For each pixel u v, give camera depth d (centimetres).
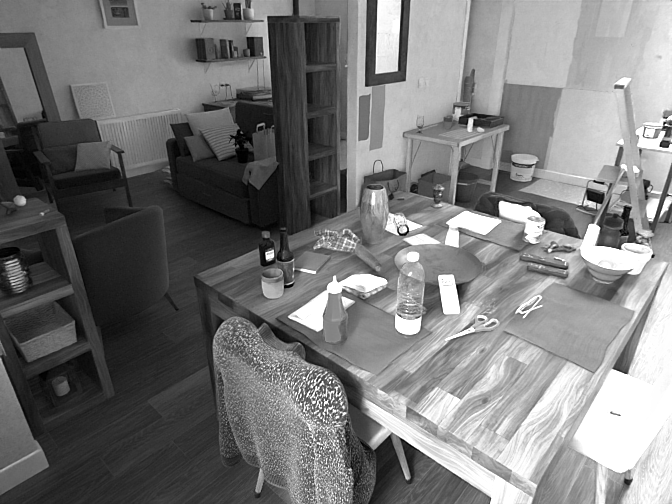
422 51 399.3
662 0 414.6
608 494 179.0
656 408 126.2
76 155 442.3
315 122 381.1
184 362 249.0
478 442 108.3
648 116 449.8
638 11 428.6
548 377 127.9
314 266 183.1
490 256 193.6
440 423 113.4
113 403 222.4
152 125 537.8
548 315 154.5
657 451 196.7
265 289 162.3
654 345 260.8
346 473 118.1
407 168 424.9
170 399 224.6
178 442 201.6
